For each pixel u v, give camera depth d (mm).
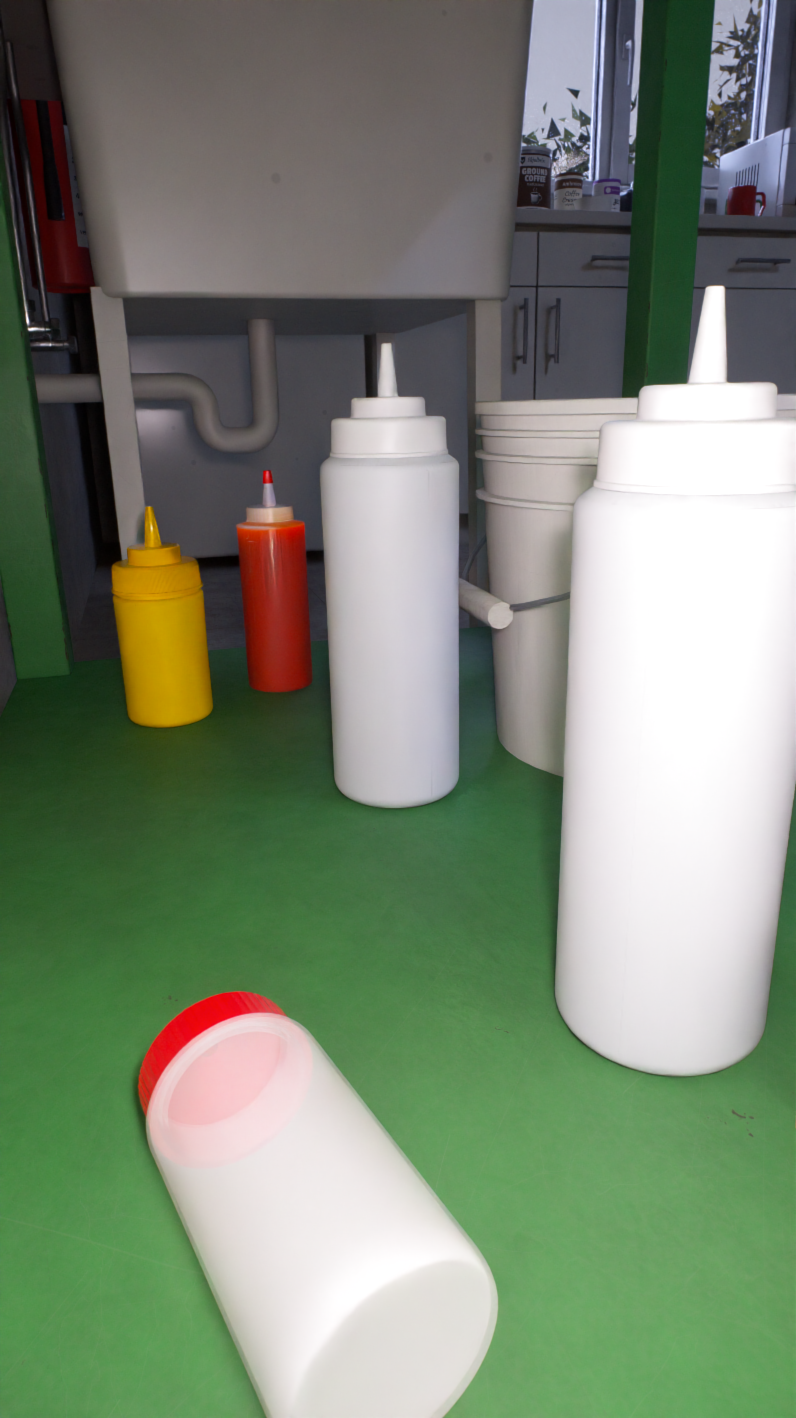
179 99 860
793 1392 231
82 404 2655
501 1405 229
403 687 537
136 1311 255
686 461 273
